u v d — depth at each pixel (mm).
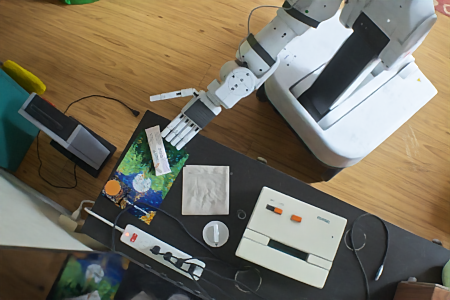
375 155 1600
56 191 1557
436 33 1805
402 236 989
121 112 1668
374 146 1226
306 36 1350
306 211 959
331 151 1230
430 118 1654
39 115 1270
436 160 1591
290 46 1336
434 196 1540
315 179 1570
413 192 1547
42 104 1283
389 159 1594
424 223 1504
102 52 1767
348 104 1269
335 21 1373
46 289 220
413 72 1307
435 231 1492
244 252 928
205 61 1744
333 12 875
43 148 1618
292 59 1320
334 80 1152
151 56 1755
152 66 1738
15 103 1397
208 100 993
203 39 1781
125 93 1697
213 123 1649
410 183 1560
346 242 988
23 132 1528
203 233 997
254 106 1673
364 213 1012
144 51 1764
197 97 988
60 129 1247
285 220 952
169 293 445
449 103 1679
